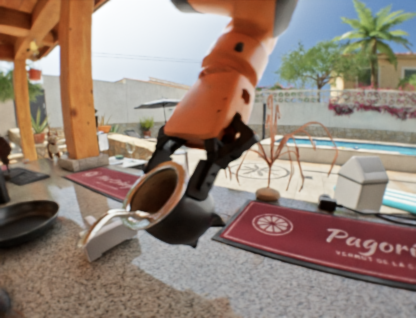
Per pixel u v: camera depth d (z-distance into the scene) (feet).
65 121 2.806
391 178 10.166
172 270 0.866
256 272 0.837
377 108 20.241
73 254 0.925
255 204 1.594
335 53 25.013
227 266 0.892
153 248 1.040
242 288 0.743
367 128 21.430
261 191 1.694
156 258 0.953
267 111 28.641
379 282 0.641
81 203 1.620
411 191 7.820
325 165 14.254
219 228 1.260
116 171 2.737
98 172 2.680
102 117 15.019
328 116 24.044
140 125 35.202
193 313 0.622
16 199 1.608
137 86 34.168
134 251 1.003
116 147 13.360
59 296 0.634
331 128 24.107
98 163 3.091
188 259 0.951
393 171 11.734
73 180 2.285
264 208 1.510
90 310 0.594
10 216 1.192
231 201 1.702
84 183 2.163
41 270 0.764
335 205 1.366
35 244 0.963
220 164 0.601
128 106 33.173
